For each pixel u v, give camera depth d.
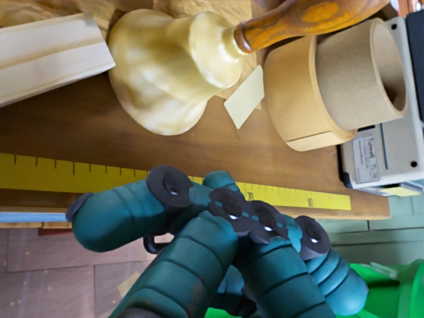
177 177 0.129
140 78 0.241
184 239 0.115
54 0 0.223
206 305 0.107
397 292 1.092
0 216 0.722
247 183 0.332
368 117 0.350
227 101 0.328
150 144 0.260
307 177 0.412
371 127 0.450
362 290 0.142
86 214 0.107
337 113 0.355
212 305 0.161
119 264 1.245
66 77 0.204
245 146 0.339
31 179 0.197
